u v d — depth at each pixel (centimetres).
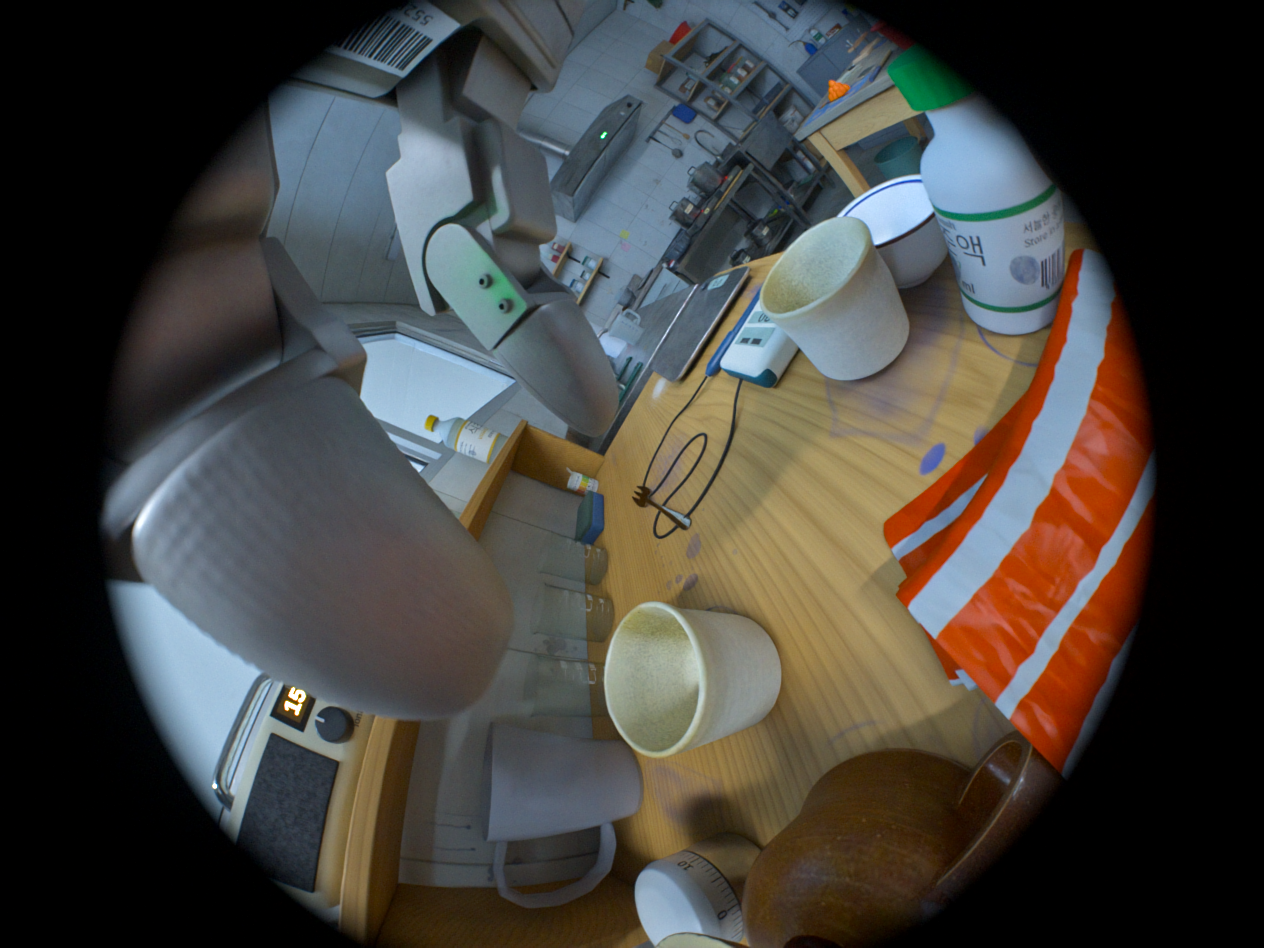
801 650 10.6
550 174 120.2
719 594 17.6
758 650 10.4
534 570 40.3
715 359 27.3
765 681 9.4
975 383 5.5
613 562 35.9
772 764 8.2
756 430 20.2
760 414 20.2
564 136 99.0
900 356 9.6
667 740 9.0
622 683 12.6
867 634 8.0
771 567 14.7
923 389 8.2
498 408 85.5
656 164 122.9
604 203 142.7
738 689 8.4
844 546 10.9
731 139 104.2
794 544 13.8
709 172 103.9
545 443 54.9
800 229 128.8
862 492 10.8
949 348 6.7
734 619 12.4
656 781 13.1
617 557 35.4
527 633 30.9
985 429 5.1
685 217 129.2
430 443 53.6
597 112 86.7
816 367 14.3
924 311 7.9
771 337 17.6
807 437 15.3
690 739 6.9
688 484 26.7
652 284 145.9
